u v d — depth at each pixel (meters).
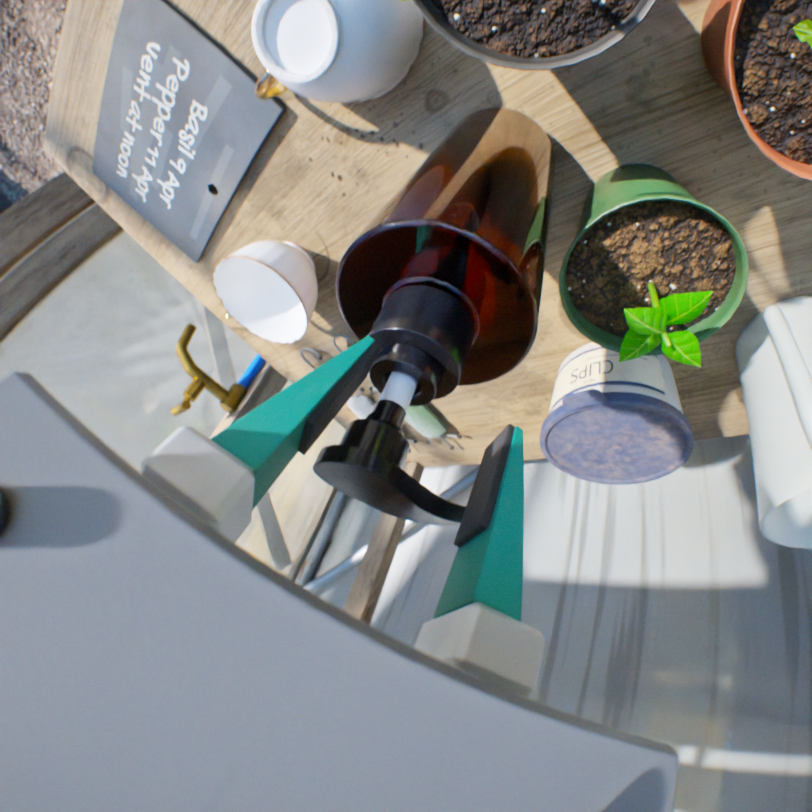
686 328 0.180
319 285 0.352
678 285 0.159
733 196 0.174
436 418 0.452
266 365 0.666
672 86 0.145
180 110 0.229
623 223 0.150
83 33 0.186
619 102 0.163
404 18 0.146
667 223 0.142
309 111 0.220
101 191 0.327
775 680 0.335
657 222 0.143
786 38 0.069
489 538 0.070
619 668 0.488
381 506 0.093
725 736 0.332
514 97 0.181
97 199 0.338
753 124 0.097
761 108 0.091
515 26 0.104
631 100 0.159
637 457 0.283
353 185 0.258
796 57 0.072
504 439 0.092
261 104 0.216
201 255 0.358
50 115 0.255
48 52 0.794
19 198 1.493
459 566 0.075
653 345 0.155
